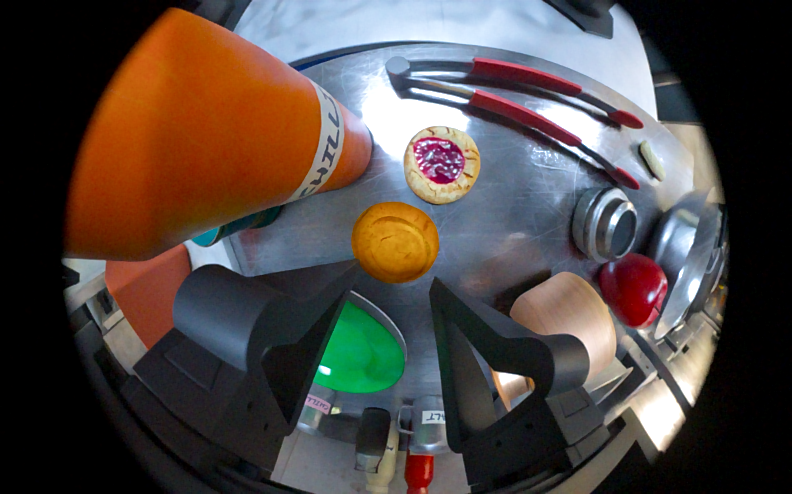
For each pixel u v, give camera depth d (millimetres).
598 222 95
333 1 101
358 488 221
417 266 144
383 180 136
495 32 110
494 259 151
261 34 120
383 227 133
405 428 357
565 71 70
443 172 116
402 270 145
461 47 83
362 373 207
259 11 91
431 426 203
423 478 198
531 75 70
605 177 101
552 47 97
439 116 112
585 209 106
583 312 82
